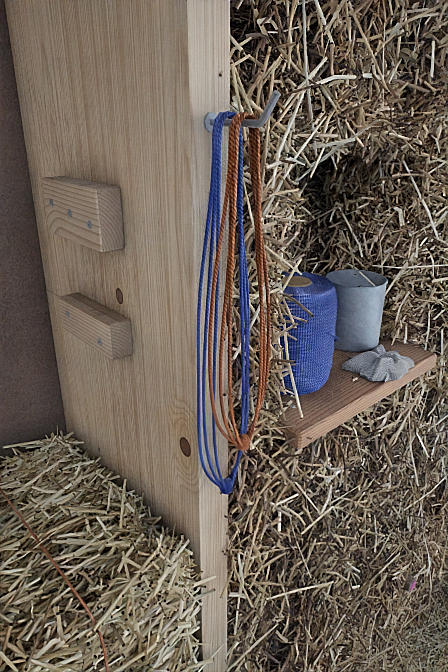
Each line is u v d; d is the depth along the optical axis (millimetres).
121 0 462
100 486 747
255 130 426
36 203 720
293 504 763
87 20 510
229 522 673
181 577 627
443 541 1373
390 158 780
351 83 593
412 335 971
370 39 573
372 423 891
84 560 628
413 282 894
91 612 555
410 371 830
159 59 445
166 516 678
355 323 864
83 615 561
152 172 497
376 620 1278
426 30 702
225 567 681
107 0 477
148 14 440
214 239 495
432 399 1037
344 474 873
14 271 740
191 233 477
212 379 516
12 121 678
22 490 735
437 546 1308
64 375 818
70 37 541
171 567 612
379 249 918
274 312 588
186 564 641
